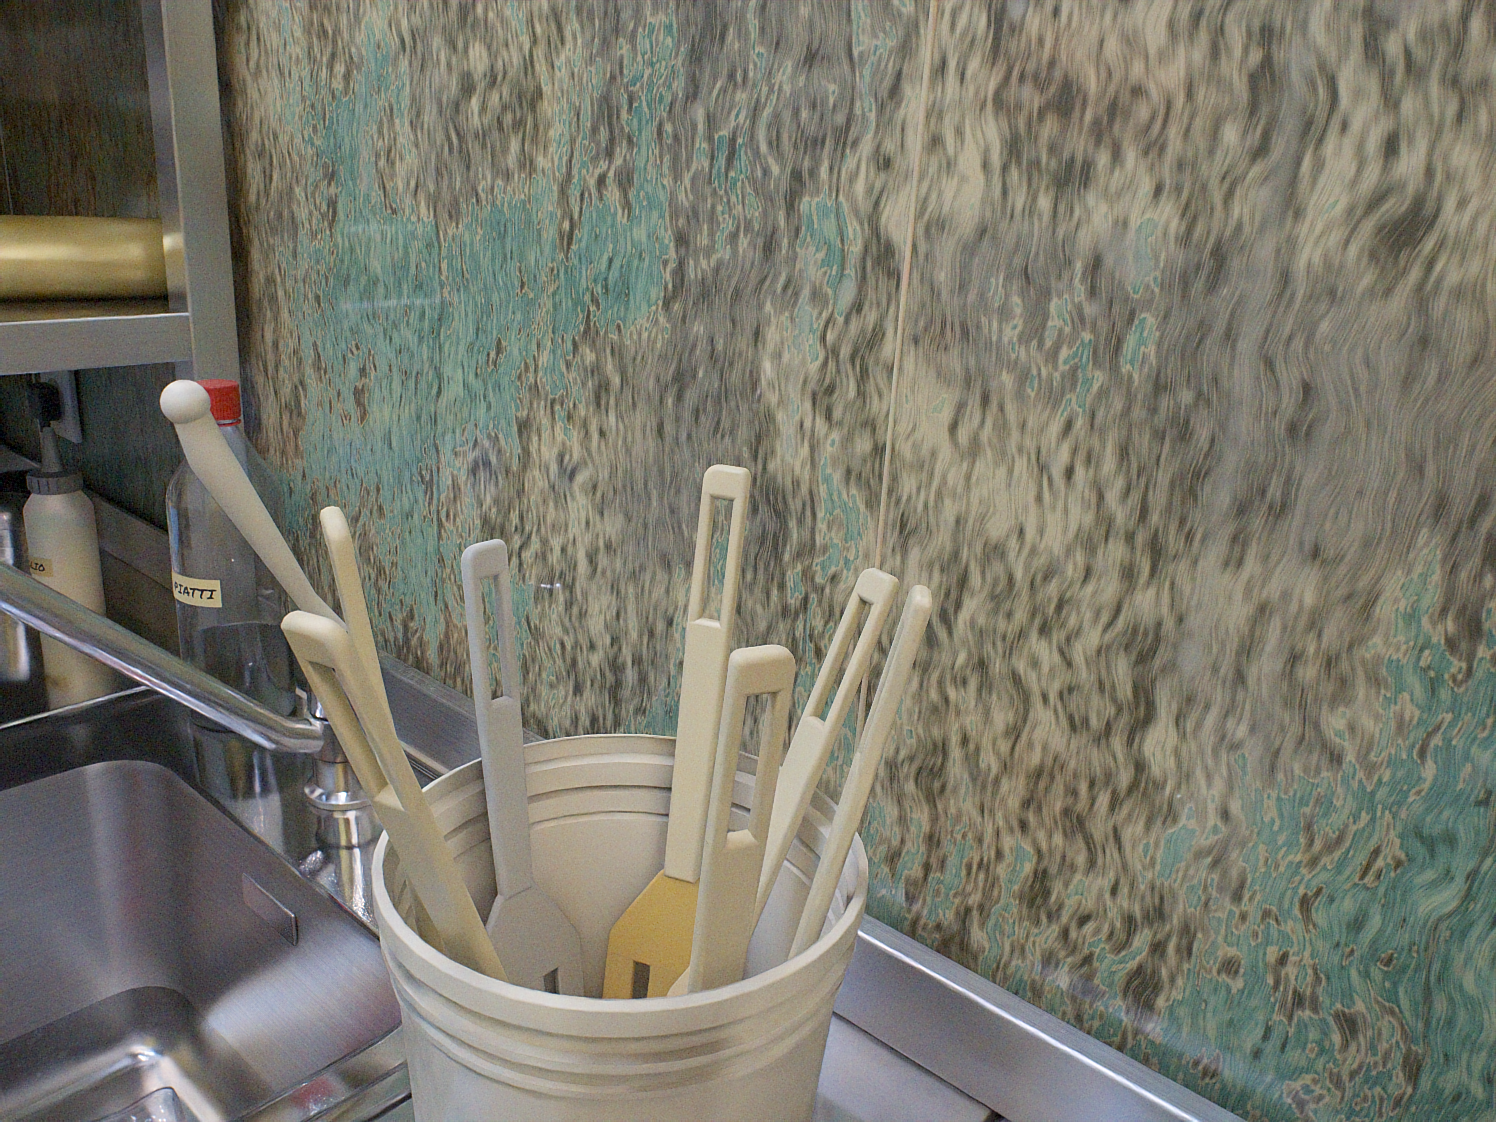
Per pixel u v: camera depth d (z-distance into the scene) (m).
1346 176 0.445
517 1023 0.416
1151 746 0.545
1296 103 0.451
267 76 0.932
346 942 0.749
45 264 0.960
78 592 1.118
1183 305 0.495
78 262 0.973
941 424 0.585
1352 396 0.459
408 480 0.915
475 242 0.801
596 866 0.615
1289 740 0.502
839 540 0.643
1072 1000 0.602
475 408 0.838
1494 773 0.452
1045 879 0.598
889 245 0.584
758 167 0.628
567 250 0.741
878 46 0.566
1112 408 0.524
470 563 0.528
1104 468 0.533
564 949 0.604
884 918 0.677
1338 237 0.451
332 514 0.419
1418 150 0.428
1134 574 0.533
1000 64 0.527
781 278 0.633
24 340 0.891
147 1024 0.976
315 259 0.940
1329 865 0.501
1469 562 0.444
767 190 0.627
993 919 0.625
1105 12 0.492
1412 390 0.445
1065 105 0.511
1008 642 0.585
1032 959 0.614
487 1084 0.441
